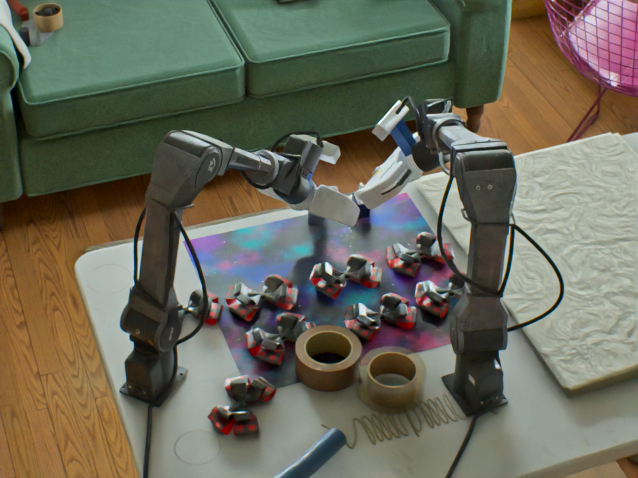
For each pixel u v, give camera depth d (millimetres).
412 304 2303
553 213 2479
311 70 3629
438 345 2218
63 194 3774
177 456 2015
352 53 3645
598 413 2085
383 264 2392
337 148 2354
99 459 2957
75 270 2380
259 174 2208
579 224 2451
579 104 4162
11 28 3441
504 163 1926
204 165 1980
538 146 3972
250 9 3778
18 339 3279
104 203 3740
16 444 2990
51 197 3762
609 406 2098
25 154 3491
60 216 3691
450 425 2068
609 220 2460
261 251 2422
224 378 2155
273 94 3632
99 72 3500
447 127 2144
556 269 1959
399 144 2300
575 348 2178
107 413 3075
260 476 1983
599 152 2641
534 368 2172
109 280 2355
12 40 3540
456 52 3813
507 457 2012
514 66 4348
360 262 2355
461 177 1926
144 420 2077
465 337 2032
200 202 3745
